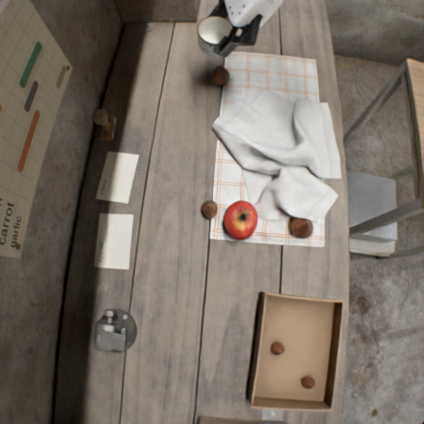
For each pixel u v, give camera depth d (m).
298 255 0.501
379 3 1.180
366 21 1.308
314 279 0.489
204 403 0.442
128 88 0.603
